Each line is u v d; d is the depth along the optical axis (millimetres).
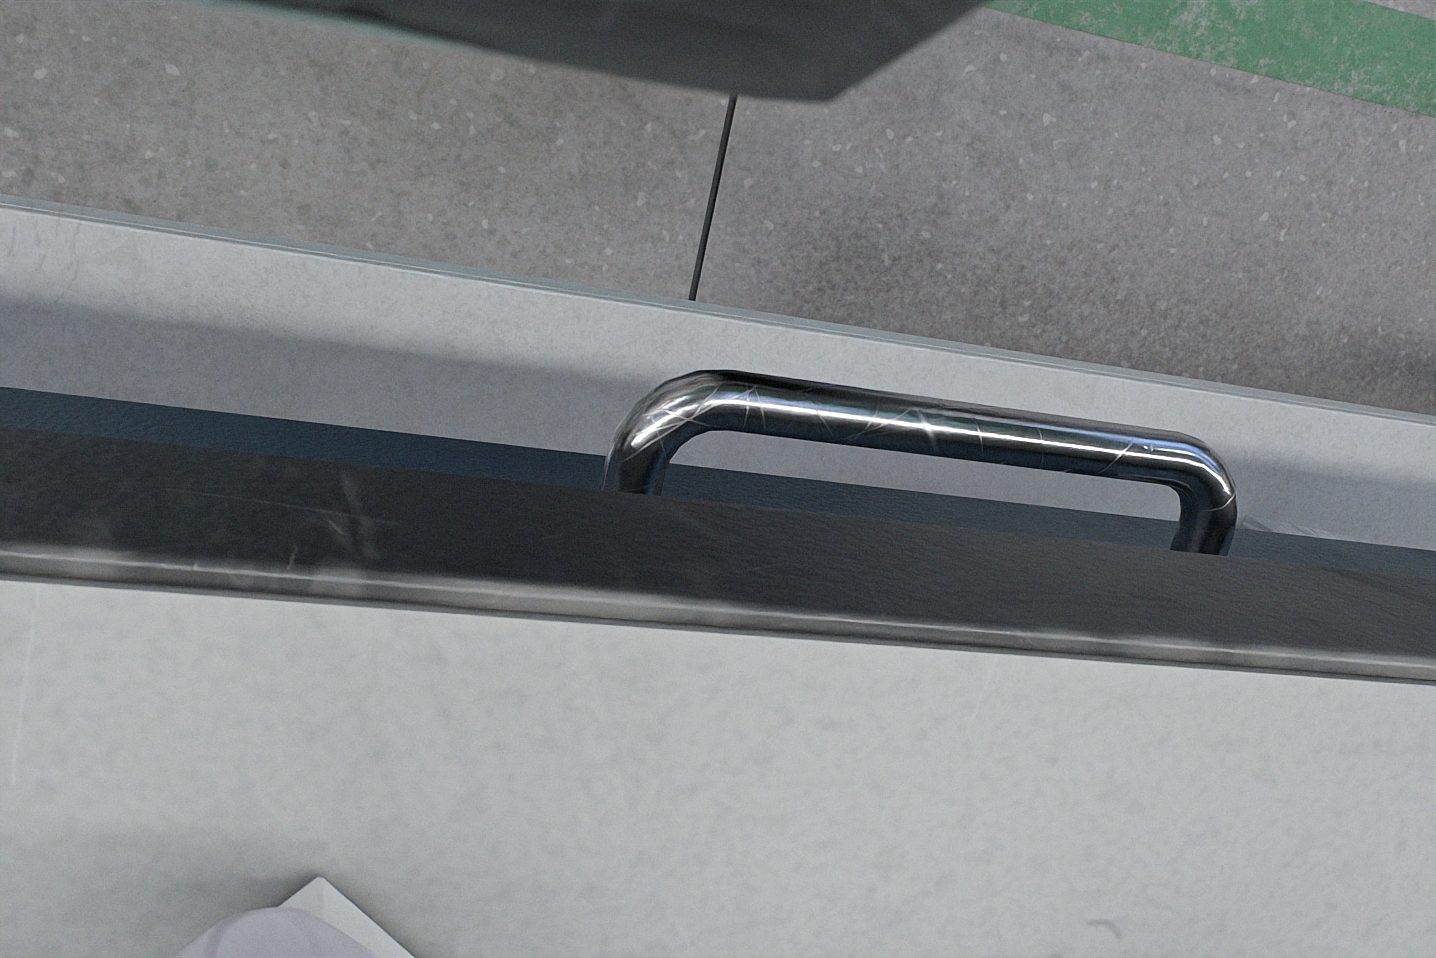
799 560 148
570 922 140
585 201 1020
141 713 120
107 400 273
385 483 144
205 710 121
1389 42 1155
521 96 982
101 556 115
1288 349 1236
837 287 1098
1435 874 173
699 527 151
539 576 129
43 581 114
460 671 127
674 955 145
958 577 154
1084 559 170
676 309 819
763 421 236
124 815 123
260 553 121
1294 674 155
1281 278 1208
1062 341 1170
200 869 127
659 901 142
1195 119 1132
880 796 145
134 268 727
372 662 124
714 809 140
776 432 238
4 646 115
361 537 129
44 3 883
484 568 128
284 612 120
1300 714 157
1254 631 157
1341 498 1001
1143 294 1176
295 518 130
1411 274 1244
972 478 911
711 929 145
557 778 133
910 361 869
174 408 277
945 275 1120
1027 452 252
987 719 145
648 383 827
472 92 972
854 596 141
